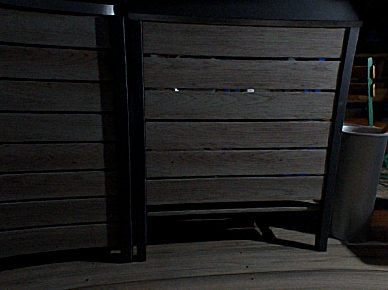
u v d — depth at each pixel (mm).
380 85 4026
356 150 1181
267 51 982
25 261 1119
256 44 972
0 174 974
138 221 1062
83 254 1147
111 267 1073
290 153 1084
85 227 1053
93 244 1073
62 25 890
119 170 1007
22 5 857
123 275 1032
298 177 1112
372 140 1159
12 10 868
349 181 1219
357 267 1121
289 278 1037
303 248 1215
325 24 981
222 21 935
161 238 1255
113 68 926
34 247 1046
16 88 916
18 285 1008
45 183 997
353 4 978
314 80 1028
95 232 1063
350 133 1176
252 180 1090
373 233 1361
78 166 997
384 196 1780
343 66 1024
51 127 956
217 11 926
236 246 1210
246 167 1074
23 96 923
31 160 973
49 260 1117
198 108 997
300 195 1131
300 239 1278
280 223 1407
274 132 1056
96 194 1029
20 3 856
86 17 893
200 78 974
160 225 1359
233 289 976
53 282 1008
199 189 1071
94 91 946
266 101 1023
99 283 996
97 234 1066
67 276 1032
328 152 1103
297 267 1097
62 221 1037
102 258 1123
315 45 999
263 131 1049
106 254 1146
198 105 995
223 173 1068
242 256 1147
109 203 1044
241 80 994
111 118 973
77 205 1030
